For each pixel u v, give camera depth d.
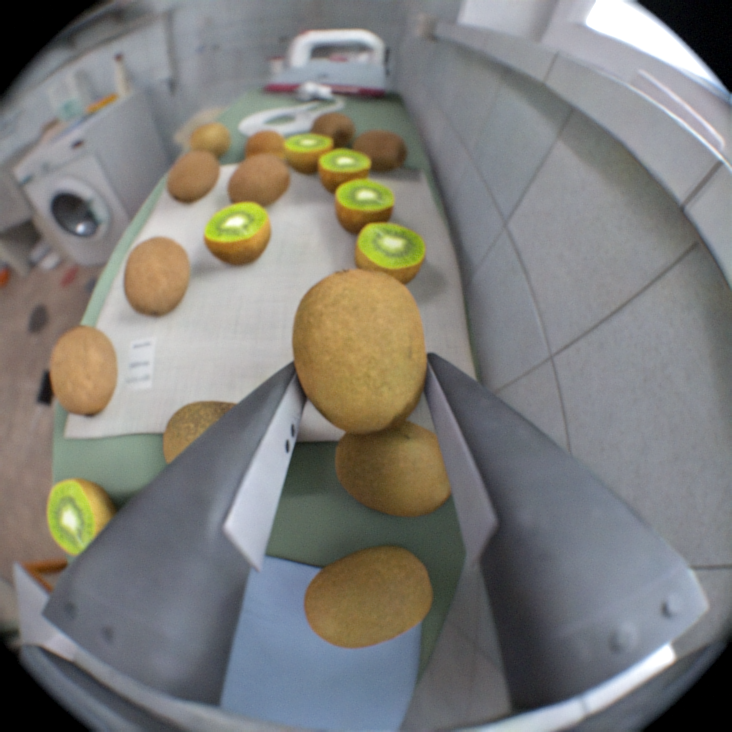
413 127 0.376
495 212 0.273
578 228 0.159
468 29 0.181
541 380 0.210
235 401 0.174
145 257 0.154
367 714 0.100
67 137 0.469
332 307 0.089
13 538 0.549
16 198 0.554
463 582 0.291
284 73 0.359
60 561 0.316
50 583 0.546
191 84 0.809
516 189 0.229
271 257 0.224
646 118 0.057
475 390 0.090
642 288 0.112
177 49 0.597
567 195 0.163
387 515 0.162
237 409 0.088
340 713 0.099
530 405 0.223
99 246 1.060
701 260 0.070
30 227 1.014
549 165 0.175
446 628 0.304
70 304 1.098
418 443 0.135
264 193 0.219
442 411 0.089
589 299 0.157
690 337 0.083
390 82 0.929
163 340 0.184
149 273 0.155
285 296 0.210
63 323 1.050
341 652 0.122
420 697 0.314
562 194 0.168
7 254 0.859
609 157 0.113
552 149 0.166
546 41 0.216
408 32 0.562
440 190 0.438
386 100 0.431
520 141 0.205
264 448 0.074
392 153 0.255
